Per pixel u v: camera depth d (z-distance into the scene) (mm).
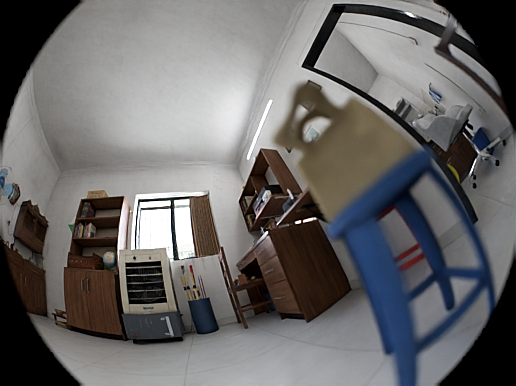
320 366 263
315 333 552
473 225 67
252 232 2387
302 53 1275
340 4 580
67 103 728
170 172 2542
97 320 548
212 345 724
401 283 121
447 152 1042
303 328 684
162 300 1078
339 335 423
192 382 247
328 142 335
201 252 1910
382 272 154
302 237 1198
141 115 1682
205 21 996
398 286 124
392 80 1858
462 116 347
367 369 145
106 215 1566
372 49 1265
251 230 2317
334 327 524
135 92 1371
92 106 1094
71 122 977
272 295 1120
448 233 392
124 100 1363
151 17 647
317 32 994
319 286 952
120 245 1304
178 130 2175
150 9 539
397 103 1859
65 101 678
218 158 2988
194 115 2085
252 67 1751
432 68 520
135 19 550
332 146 326
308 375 235
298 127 334
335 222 239
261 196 1604
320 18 874
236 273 1886
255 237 2347
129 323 686
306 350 413
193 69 1505
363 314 492
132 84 1259
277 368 332
